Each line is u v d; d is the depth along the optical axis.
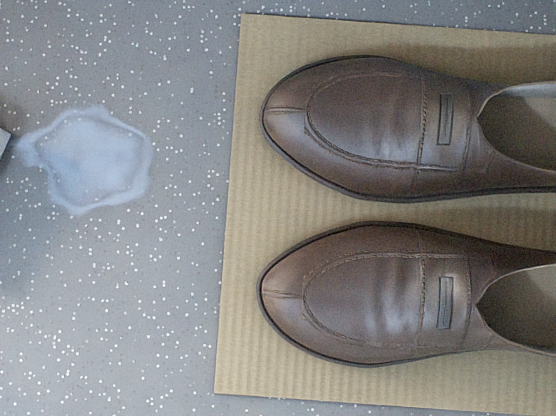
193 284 0.575
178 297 0.575
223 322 0.571
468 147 0.505
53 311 0.574
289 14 0.584
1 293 0.575
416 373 0.569
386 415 0.571
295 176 0.576
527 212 0.574
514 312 0.551
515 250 0.533
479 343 0.513
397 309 0.523
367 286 0.529
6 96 0.581
